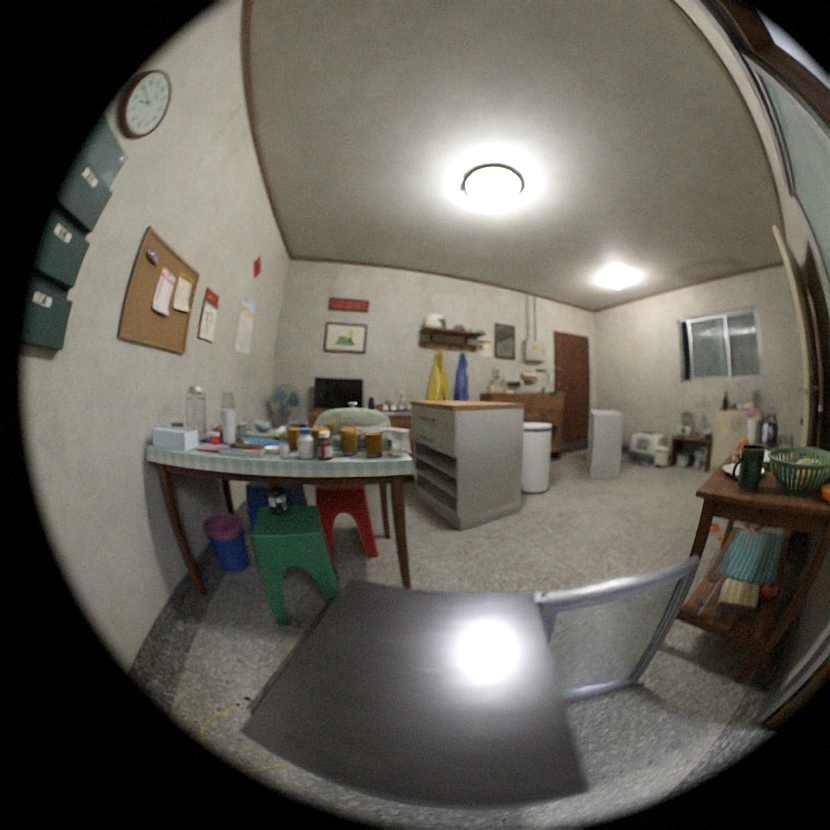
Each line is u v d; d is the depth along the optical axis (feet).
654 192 4.769
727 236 5.384
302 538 2.378
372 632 0.900
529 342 12.658
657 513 5.524
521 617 1.111
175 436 1.765
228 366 4.288
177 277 1.967
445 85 2.586
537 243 8.348
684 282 9.564
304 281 8.429
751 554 1.912
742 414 6.633
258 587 2.326
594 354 15.346
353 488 4.221
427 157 4.479
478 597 1.311
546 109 3.069
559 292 12.890
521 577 3.794
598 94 2.462
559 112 3.094
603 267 9.622
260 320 6.120
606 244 7.855
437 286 10.973
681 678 0.959
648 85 1.886
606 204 5.756
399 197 5.847
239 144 2.155
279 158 3.403
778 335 5.861
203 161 1.488
